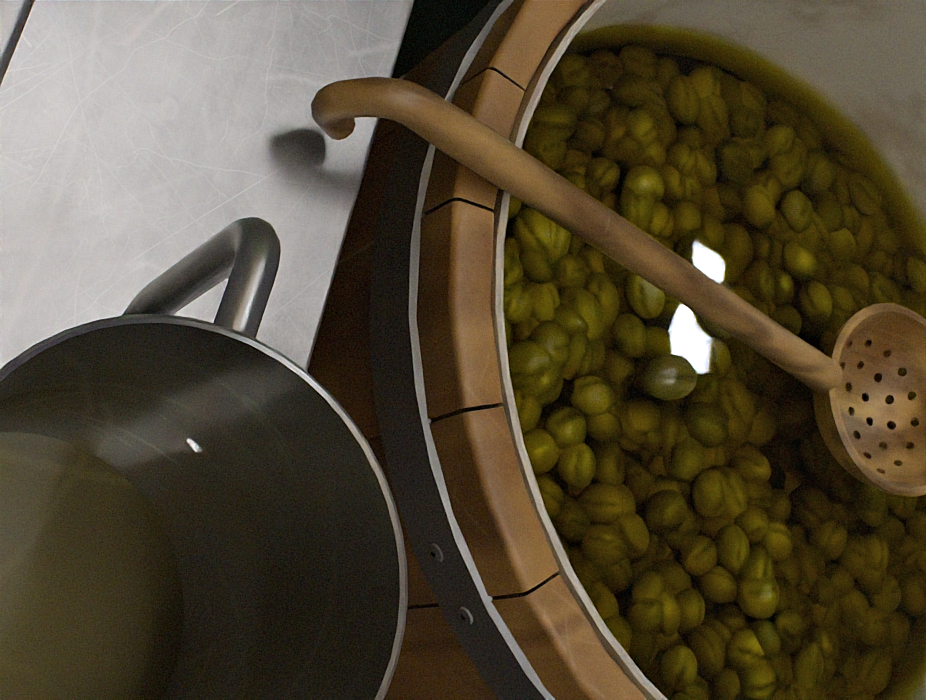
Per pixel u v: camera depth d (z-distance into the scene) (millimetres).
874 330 780
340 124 543
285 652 422
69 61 516
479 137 545
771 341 692
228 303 389
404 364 582
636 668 574
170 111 531
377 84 523
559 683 568
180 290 438
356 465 393
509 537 554
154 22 535
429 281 576
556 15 612
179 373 403
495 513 553
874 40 776
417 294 582
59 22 517
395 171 619
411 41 938
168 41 536
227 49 547
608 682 564
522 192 570
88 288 504
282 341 536
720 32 788
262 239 397
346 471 397
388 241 603
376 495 391
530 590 591
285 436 407
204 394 411
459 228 568
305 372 383
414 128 532
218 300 527
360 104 524
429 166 596
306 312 543
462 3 890
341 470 398
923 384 792
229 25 549
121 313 509
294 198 549
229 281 393
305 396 389
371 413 609
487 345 564
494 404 573
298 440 405
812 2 757
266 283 393
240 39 550
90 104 517
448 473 570
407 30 928
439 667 629
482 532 561
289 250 544
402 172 612
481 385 560
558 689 571
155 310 453
